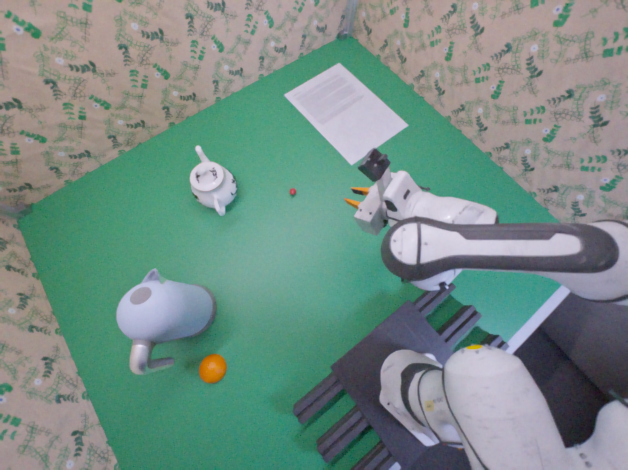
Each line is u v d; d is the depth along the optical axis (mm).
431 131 897
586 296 295
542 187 777
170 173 834
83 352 664
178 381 646
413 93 951
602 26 490
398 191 423
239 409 628
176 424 616
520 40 611
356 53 1014
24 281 674
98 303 703
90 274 728
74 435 546
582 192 694
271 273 735
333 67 988
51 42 539
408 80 950
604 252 247
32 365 560
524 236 280
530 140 727
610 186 633
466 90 795
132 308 467
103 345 670
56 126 671
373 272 739
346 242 766
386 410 591
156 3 599
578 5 500
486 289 726
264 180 829
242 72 897
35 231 767
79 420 575
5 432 446
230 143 873
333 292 720
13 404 483
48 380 571
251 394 639
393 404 534
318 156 860
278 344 676
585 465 257
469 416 286
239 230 775
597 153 617
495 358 295
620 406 249
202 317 622
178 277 729
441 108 906
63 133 695
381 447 583
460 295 720
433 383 422
